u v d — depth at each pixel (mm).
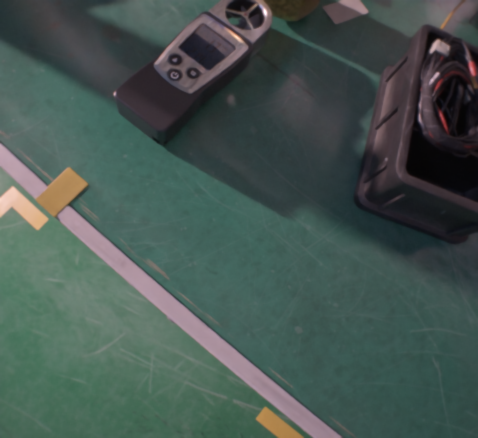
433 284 267
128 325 977
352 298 255
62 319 953
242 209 257
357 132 286
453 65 219
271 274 250
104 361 946
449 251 276
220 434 950
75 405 910
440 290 267
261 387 232
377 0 324
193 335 233
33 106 250
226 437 950
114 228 240
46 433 884
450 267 273
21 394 895
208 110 270
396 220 263
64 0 273
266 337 240
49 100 253
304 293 250
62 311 957
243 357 235
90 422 907
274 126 276
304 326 245
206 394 968
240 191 260
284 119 278
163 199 250
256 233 255
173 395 954
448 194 214
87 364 938
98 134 253
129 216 244
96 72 263
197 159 260
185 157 259
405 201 240
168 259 241
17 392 894
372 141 271
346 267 259
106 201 243
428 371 252
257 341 238
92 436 900
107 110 258
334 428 233
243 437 957
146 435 921
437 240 276
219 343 234
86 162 247
